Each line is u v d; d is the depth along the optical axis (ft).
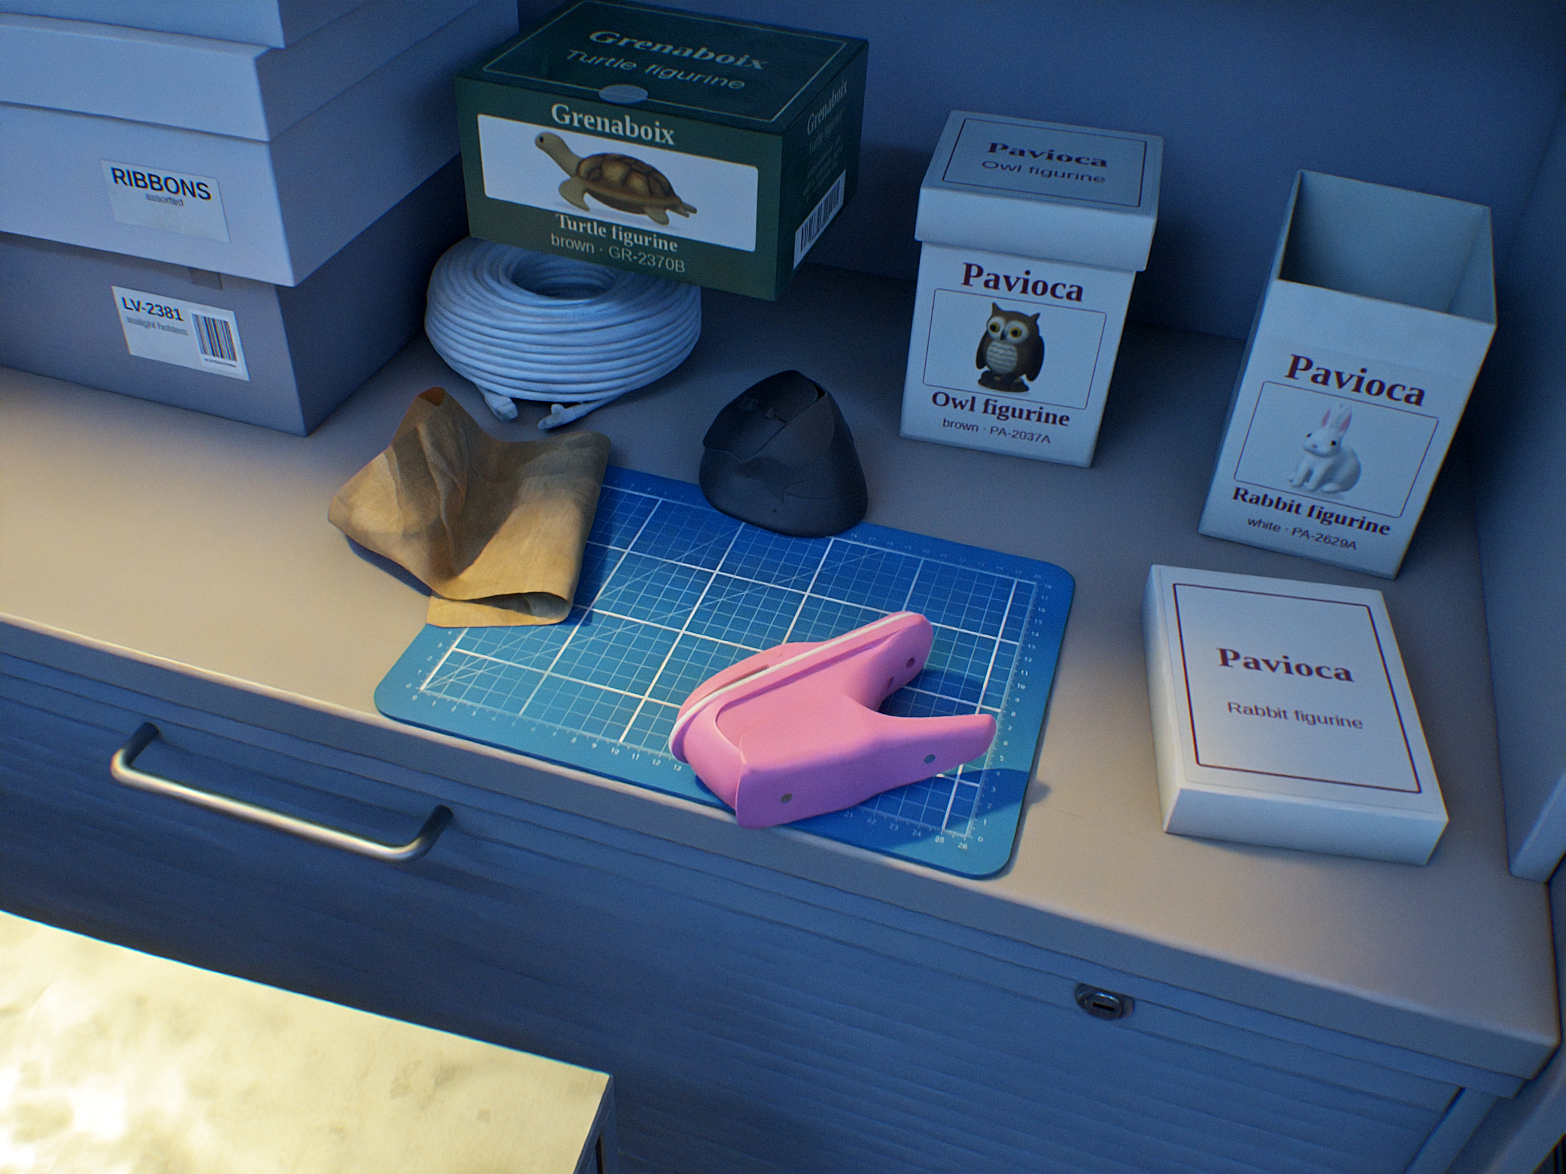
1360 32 2.678
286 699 2.181
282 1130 1.878
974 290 2.551
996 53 2.919
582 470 2.544
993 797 2.054
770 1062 2.514
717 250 2.448
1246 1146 2.229
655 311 2.773
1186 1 2.745
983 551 2.499
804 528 2.488
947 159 2.537
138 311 2.644
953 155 2.551
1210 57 2.794
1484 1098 1.970
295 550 2.447
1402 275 2.632
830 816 2.014
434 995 2.743
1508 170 2.740
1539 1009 1.817
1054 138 2.626
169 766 2.536
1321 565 2.519
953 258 2.523
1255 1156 2.237
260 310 2.548
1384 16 2.646
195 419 2.742
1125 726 2.191
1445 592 2.474
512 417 2.732
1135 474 2.716
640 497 2.586
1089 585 2.453
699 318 2.950
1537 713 2.029
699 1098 2.669
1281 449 2.419
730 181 2.361
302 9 2.205
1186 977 1.919
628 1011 2.560
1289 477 2.445
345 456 2.667
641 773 2.064
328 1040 1.984
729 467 2.530
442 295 2.788
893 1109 2.481
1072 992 2.105
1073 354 2.582
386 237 2.816
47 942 2.087
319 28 2.261
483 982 2.657
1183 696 2.104
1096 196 2.438
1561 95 2.623
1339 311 2.244
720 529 2.520
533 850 2.320
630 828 2.109
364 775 2.272
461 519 2.450
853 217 3.238
